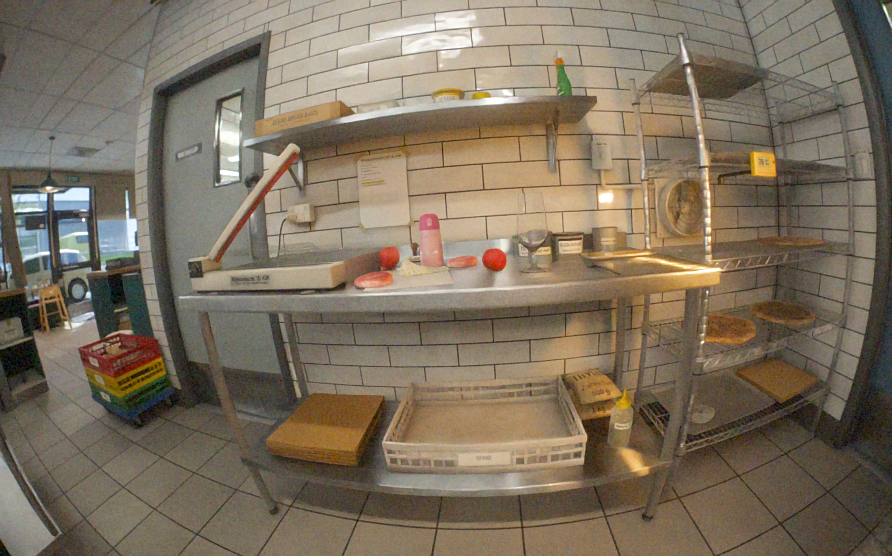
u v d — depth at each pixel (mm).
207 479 914
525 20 1136
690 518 695
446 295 661
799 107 883
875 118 482
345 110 1026
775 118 1008
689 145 1154
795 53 801
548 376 1175
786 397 791
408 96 1199
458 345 1297
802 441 777
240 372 1470
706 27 1073
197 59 1217
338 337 1324
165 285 1411
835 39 548
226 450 1147
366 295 671
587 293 646
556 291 648
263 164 1260
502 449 799
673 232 1159
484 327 1283
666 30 1096
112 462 747
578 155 1191
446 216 1246
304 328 1330
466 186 1228
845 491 412
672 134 1155
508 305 657
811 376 829
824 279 863
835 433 653
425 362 1313
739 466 831
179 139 1348
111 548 324
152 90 1249
